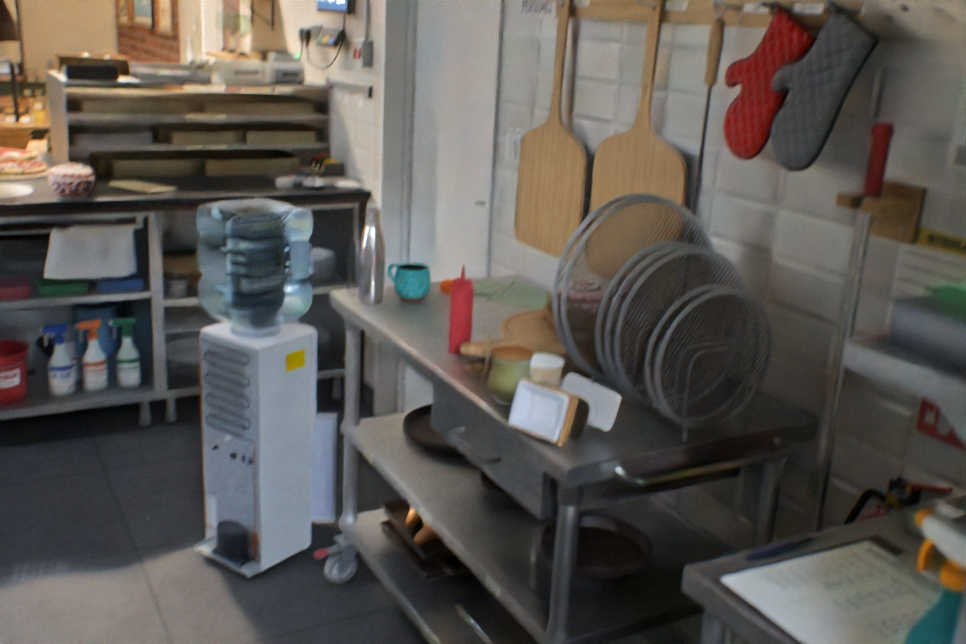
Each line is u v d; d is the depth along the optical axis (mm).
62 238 3479
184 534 3184
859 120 1887
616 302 1918
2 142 4518
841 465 2003
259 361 2783
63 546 3081
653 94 2412
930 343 1053
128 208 3621
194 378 4045
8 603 2786
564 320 2001
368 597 2897
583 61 2655
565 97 2745
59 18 8626
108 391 3867
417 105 3833
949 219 1740
